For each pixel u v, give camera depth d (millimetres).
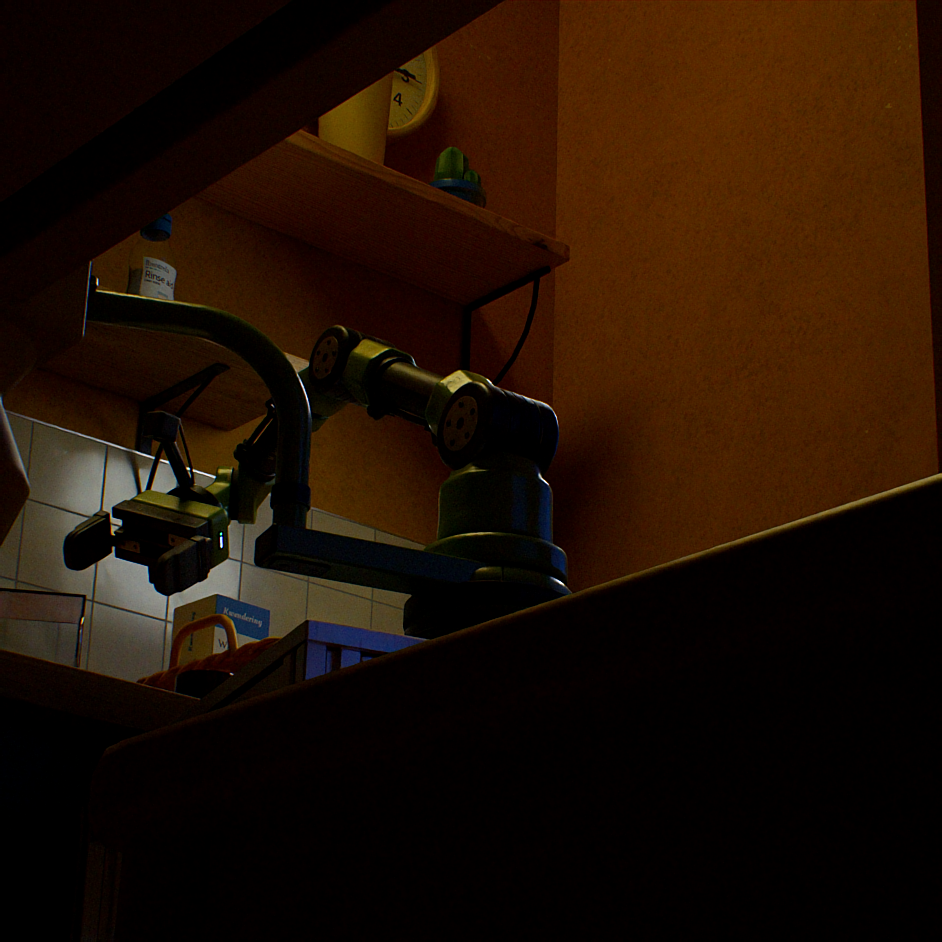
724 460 3083
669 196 3312
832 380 2971
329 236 3147
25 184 637
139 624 2822
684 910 438
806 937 416
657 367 3235
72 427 2848
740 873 431
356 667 499
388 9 556
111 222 656
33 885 1986
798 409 3004
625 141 3421
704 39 3345
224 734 525
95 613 2787
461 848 489
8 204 683
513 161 3474
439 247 3167
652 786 453
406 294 3263
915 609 398
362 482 3119
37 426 2806
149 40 571
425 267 3221
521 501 1924
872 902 407
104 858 1949
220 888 546
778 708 435
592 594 450
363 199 3052
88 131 611
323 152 2956
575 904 460
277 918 528
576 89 3545
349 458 3116
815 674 431
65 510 2799
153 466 2872
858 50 3096
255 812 535
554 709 457
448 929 485
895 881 405
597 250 3404
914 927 399
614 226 3388
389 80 3150
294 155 2954
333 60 577
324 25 573
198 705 1750
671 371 3210
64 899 2011
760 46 3248
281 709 512
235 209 3086
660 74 3400
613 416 3278
